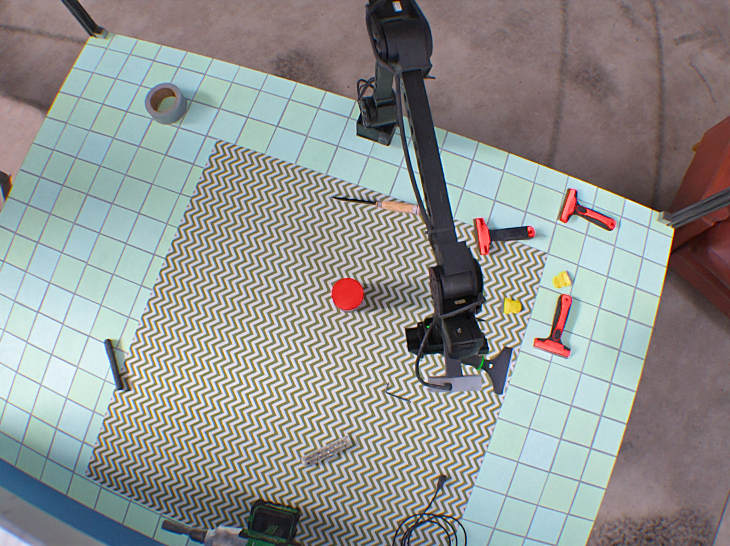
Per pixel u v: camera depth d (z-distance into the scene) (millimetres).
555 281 1200
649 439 1878
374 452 1139
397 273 1209
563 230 1228
